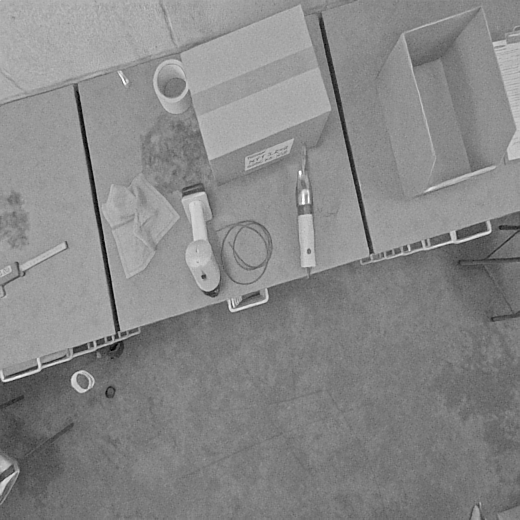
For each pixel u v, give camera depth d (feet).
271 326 5.779
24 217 2.571
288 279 2.548
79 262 2.552
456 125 2.604
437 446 5.669
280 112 2.083
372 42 2.659
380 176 2.596
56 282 2.543
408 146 2.378
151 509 5.598
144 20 2.313
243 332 5.772
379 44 2.658
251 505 5.606
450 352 5.761
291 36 2.112
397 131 2.478
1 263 2.550
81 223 2.569
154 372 5.729
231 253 2.559
